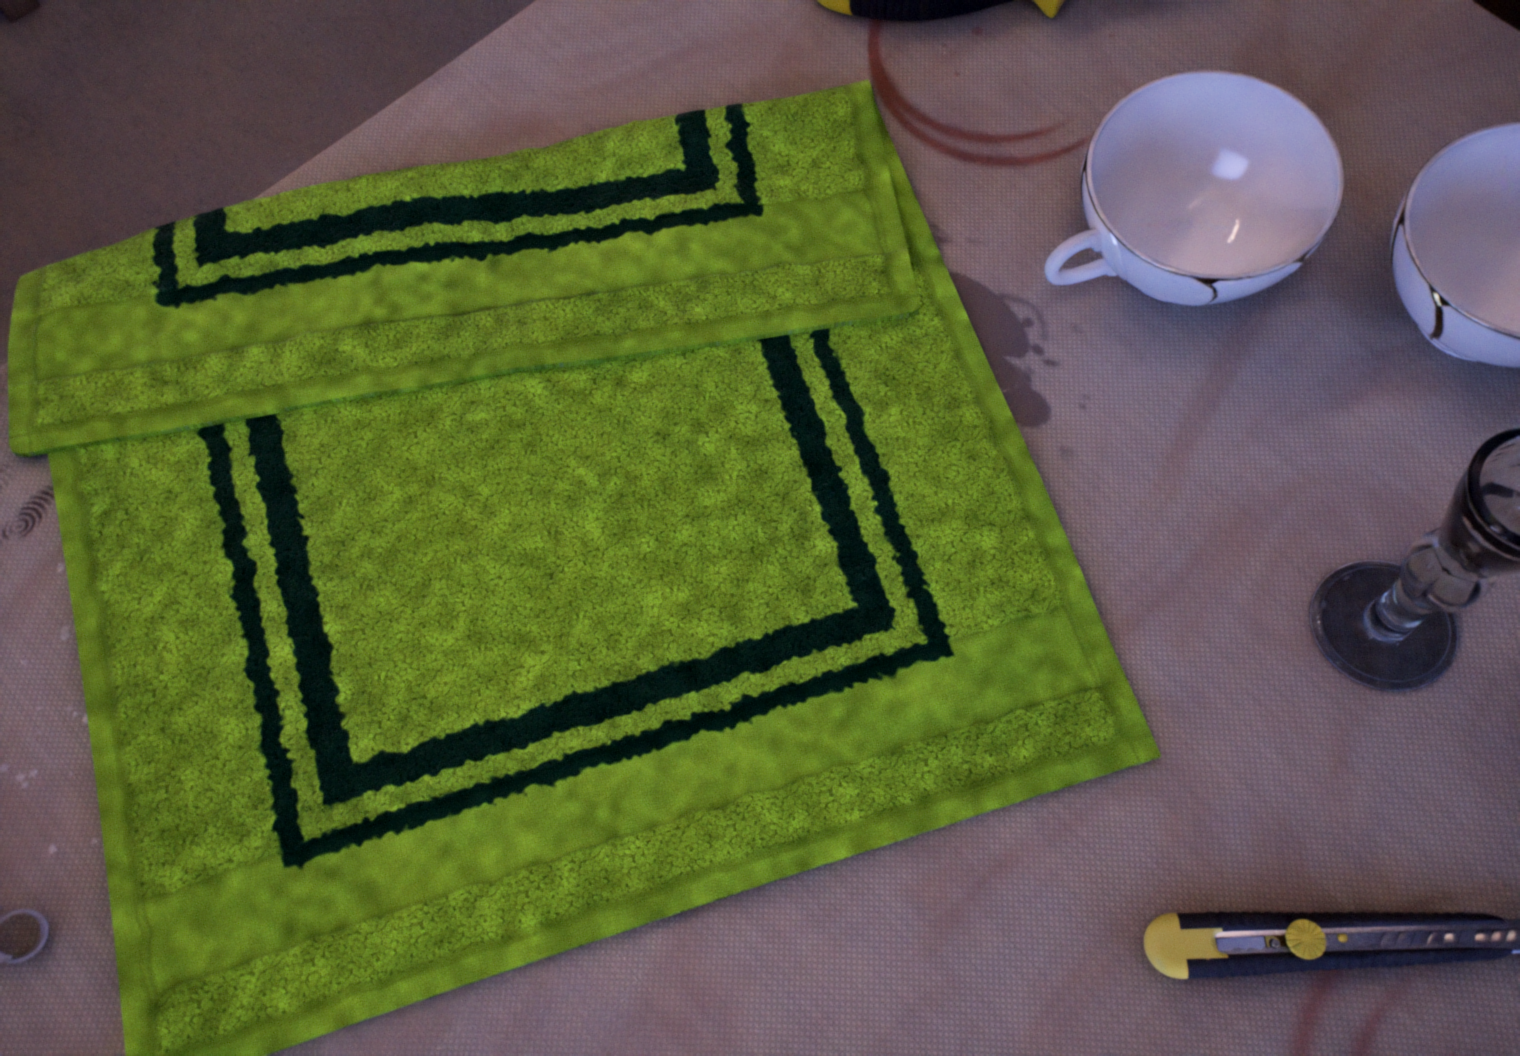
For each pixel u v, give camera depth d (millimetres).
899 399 584
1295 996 499
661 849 518
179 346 600
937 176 634
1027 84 651
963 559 556
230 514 574
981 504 565
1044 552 556
